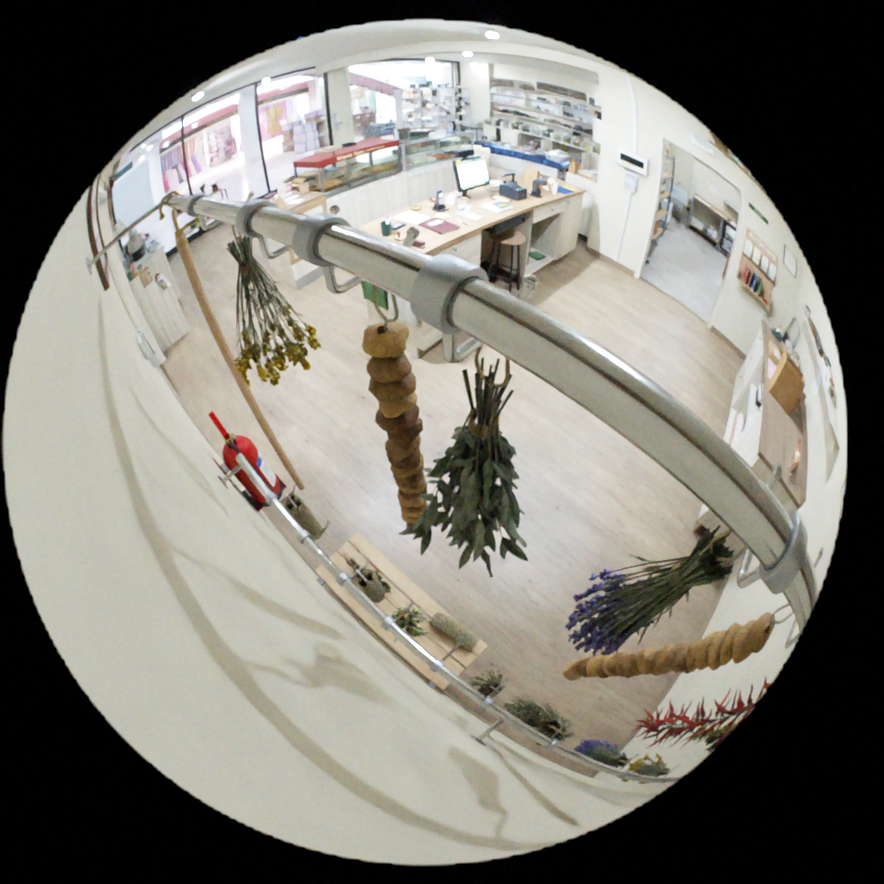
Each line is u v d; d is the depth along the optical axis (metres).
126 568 0.132
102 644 0.063
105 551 0.118
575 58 1.320
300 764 0.114
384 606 1.492
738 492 0.097
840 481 0.482
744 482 0.097
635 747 1.119
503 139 6.503
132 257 2.975
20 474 0.052
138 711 0.051
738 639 0.173
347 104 4.703
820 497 0.792
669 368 2.781
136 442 0.317
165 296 2.784
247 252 0.431
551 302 3.210
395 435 0.405
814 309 1.025
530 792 0.315
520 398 2.617
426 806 0.140
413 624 1.007
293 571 0.994
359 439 2.477
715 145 1.053
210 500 0.584
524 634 1.792
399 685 0.704
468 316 0.150
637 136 2.063
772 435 1.330
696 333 3.074
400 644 1.401
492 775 0.346
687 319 3.194
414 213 2.387
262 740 0.112
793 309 1.778
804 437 1.270
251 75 1.911
